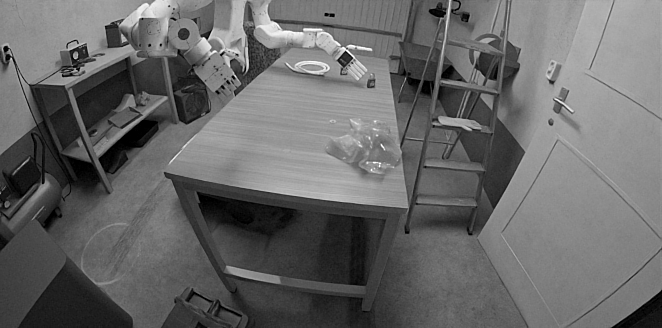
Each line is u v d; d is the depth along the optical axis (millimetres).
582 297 831
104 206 1128
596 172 850
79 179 1191
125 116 1535
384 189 737
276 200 676
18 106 635
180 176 612
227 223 1364
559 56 1308
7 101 541
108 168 1364
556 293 968
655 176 612
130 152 1597
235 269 947
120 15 1456
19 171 572
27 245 348
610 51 768
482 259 1479
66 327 339
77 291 430
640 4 609
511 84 1826
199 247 1177
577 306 843
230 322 741
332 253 1369
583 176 913
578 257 892
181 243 1156
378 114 1122
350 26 3759
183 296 735
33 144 782
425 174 2124
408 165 2189
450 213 1789
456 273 1375
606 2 744
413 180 2035
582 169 920
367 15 3711
